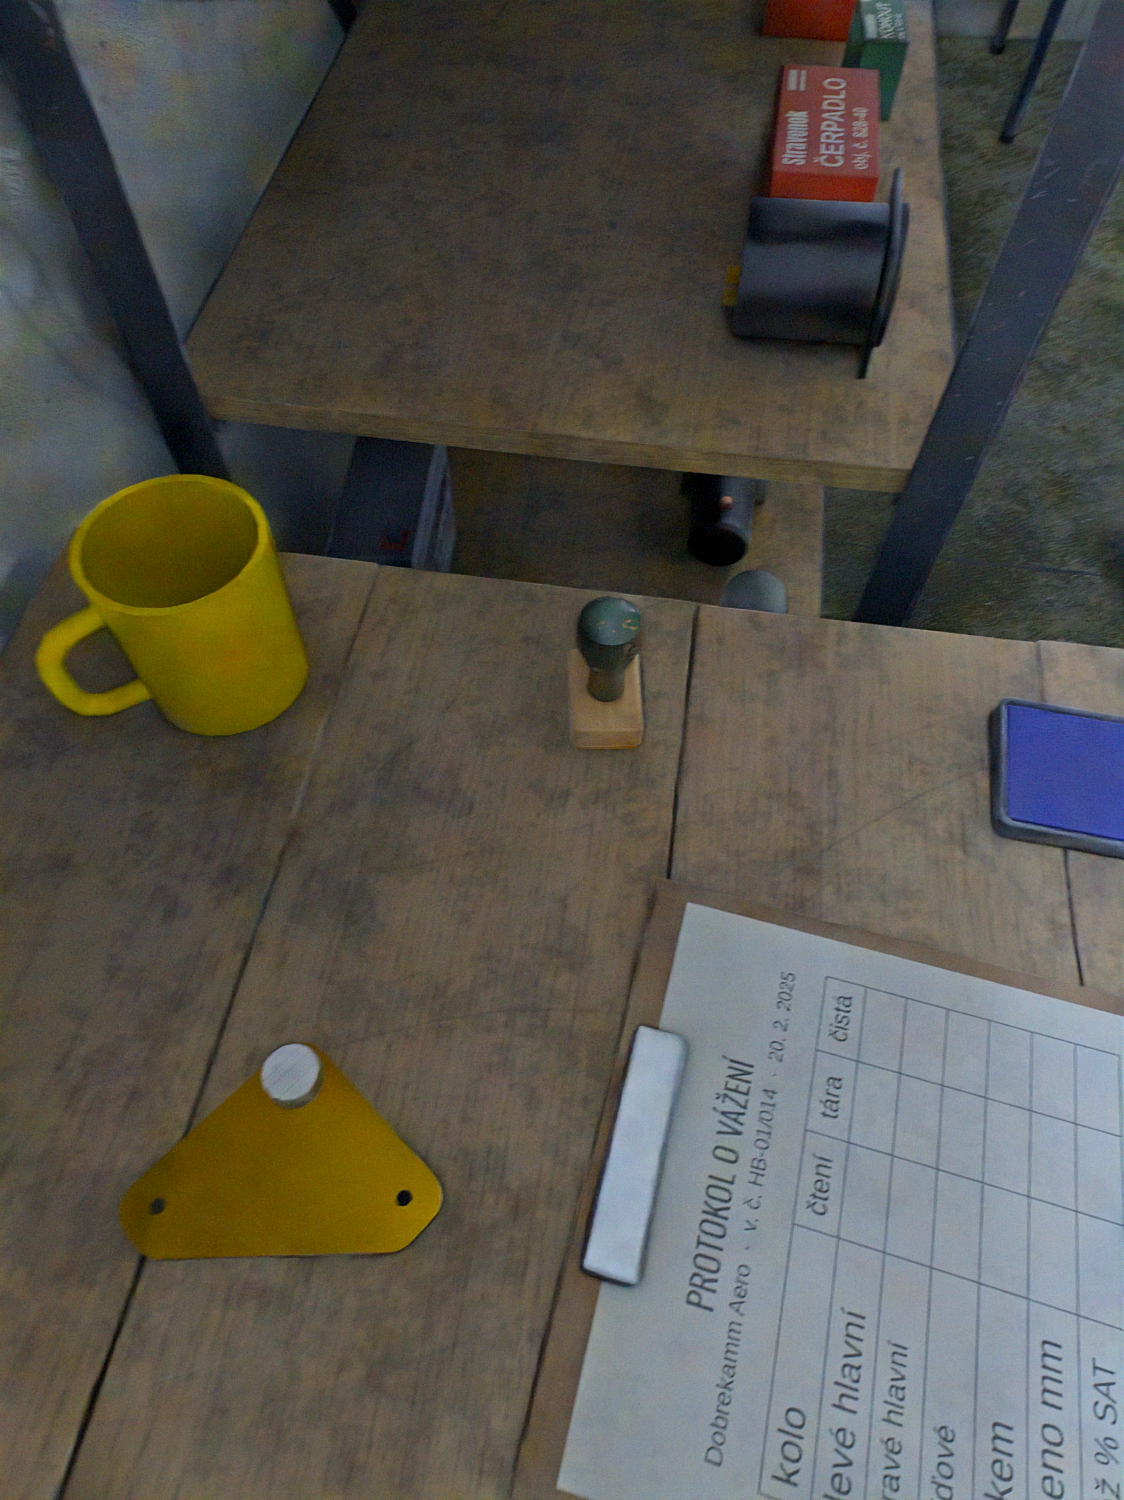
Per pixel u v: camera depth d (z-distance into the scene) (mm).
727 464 605
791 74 725
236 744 487
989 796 471
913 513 607
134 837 460
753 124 792
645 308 670
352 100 812
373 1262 368
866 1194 376
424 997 420
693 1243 367
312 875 450
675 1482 330
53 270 559
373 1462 337
